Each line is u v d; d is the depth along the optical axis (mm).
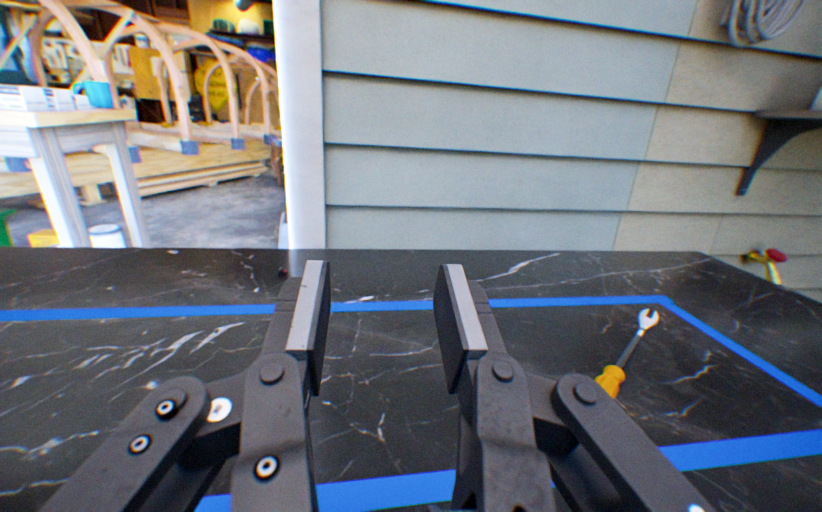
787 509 228
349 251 570
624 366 350
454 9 758
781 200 1150
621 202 1034
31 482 209
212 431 70
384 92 799
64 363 299
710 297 510
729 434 281
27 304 373
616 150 959
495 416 73
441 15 757
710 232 1157
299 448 61
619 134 945
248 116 5748
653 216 1092
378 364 326
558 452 85
